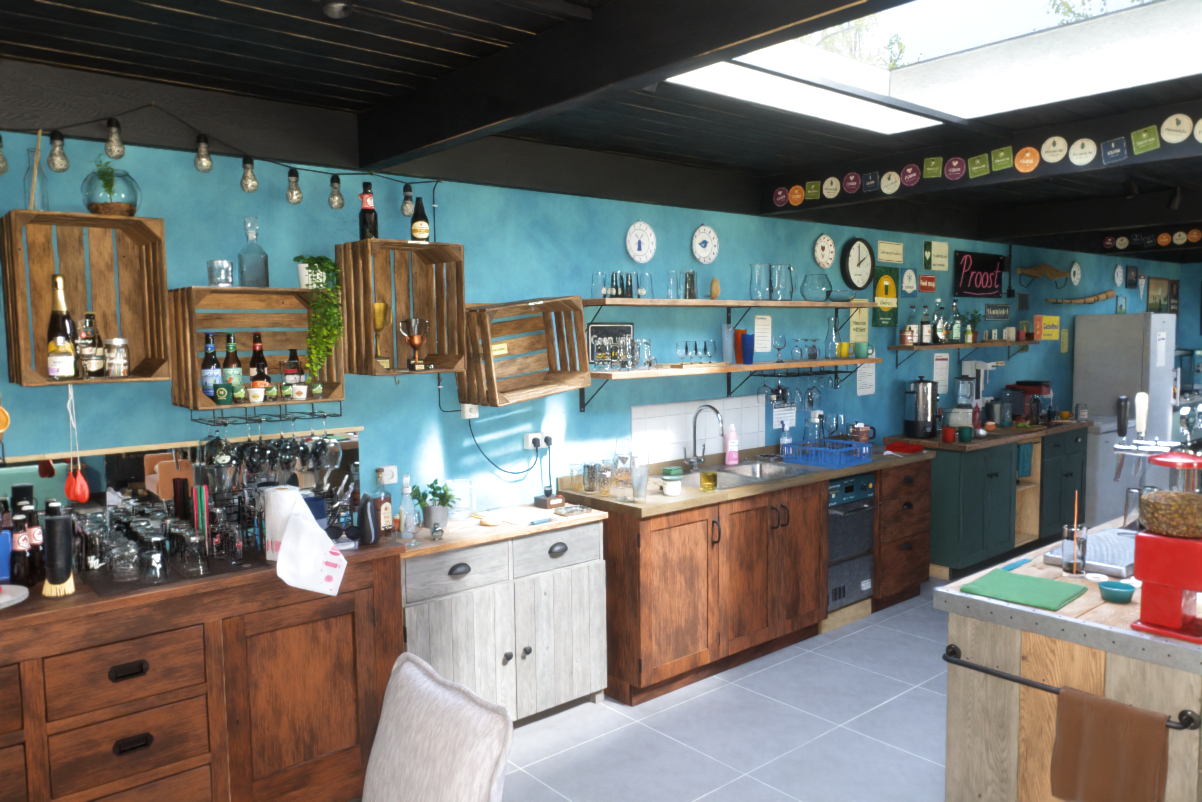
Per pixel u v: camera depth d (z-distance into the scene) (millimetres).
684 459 4616
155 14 2311
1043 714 2190
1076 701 2053
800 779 3236
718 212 4814
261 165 3215
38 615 2381
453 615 3364
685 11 2063
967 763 2352
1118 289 8572
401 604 3115
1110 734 2002
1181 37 2998
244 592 2757
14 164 2730
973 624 2314
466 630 3406
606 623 3967
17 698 2378
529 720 3752
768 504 4317
